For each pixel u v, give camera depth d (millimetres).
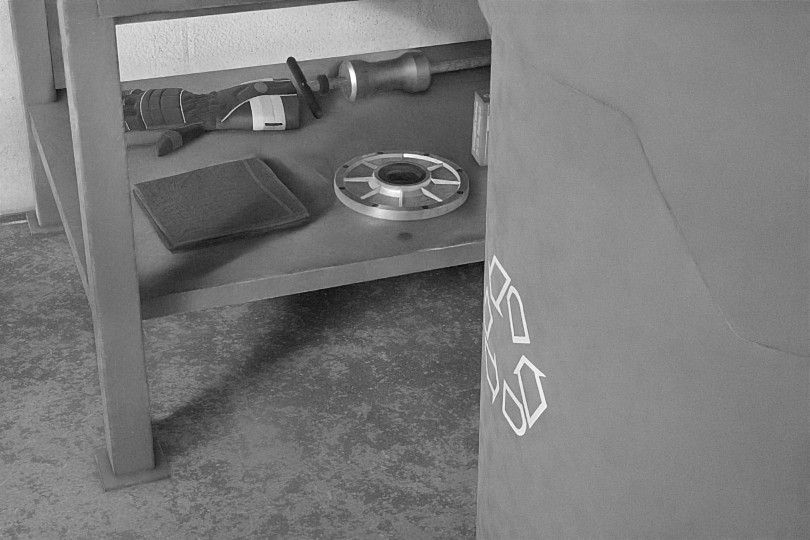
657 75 781
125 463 1582
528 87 922
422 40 2279
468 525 1541
